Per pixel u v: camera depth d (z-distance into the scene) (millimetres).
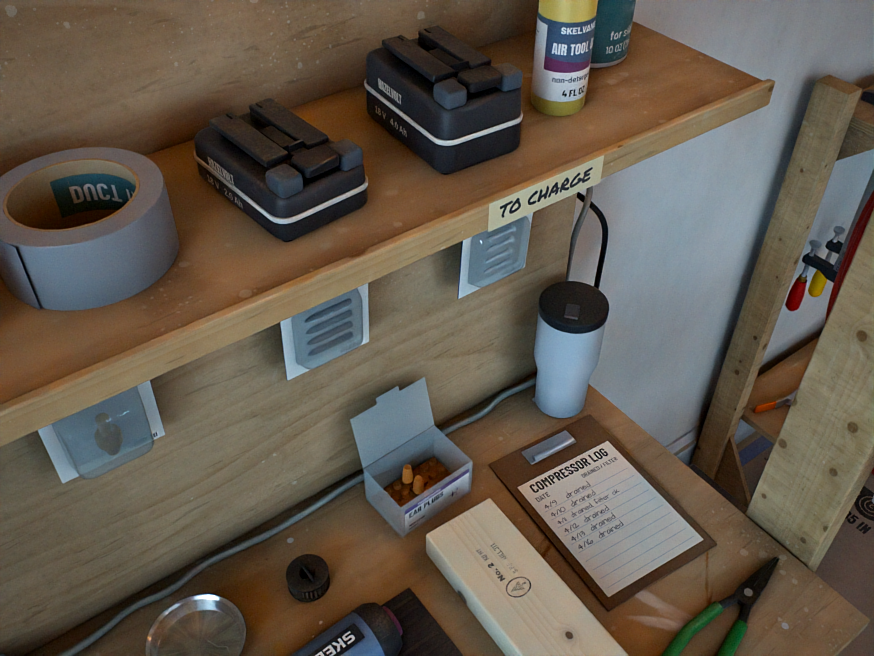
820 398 841
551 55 653
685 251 1520
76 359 480
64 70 572
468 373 1075
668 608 912
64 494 782
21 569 802
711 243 1563
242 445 893
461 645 881
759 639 887
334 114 688
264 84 670
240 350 815
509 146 633
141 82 609
